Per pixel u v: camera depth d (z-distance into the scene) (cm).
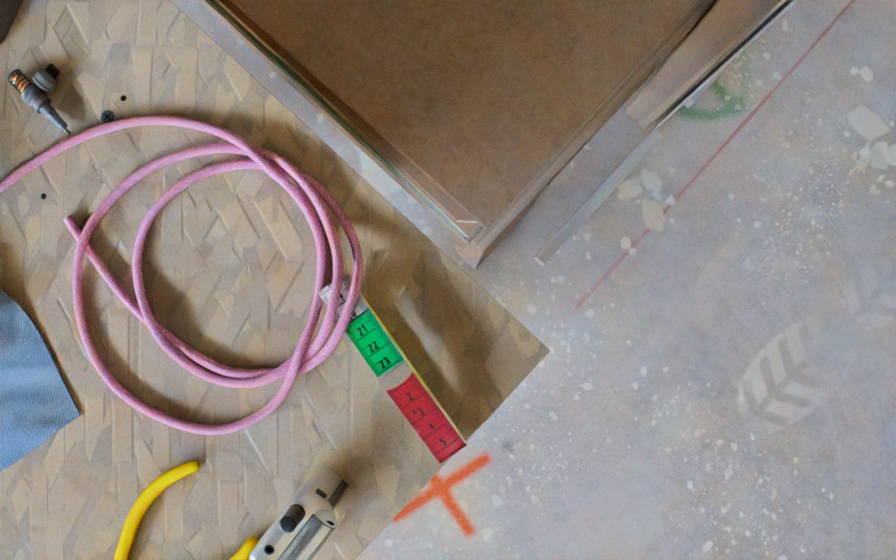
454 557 134.7
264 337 53.9
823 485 134.9
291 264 54.1
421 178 86.6
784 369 135.4
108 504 53.7
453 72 85.3
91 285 54.1
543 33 85.4
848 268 135.9
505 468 135.1
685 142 136.5
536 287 136.0
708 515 134.8
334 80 85.3
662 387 135.4
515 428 135.3
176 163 54.3
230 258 54.1
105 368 53.6
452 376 53.8
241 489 53.7
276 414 53.8
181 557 53.5
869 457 135.0
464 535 134.8
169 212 54.2
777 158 136.4
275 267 54.1
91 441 53.8
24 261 54.1
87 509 53.7
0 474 53.7
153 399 53.8
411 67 85.3
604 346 135.6
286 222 54.1
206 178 54.2
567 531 134.8
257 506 53.6
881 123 136.5
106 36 54.5
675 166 136.4
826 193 136.2
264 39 87.1
